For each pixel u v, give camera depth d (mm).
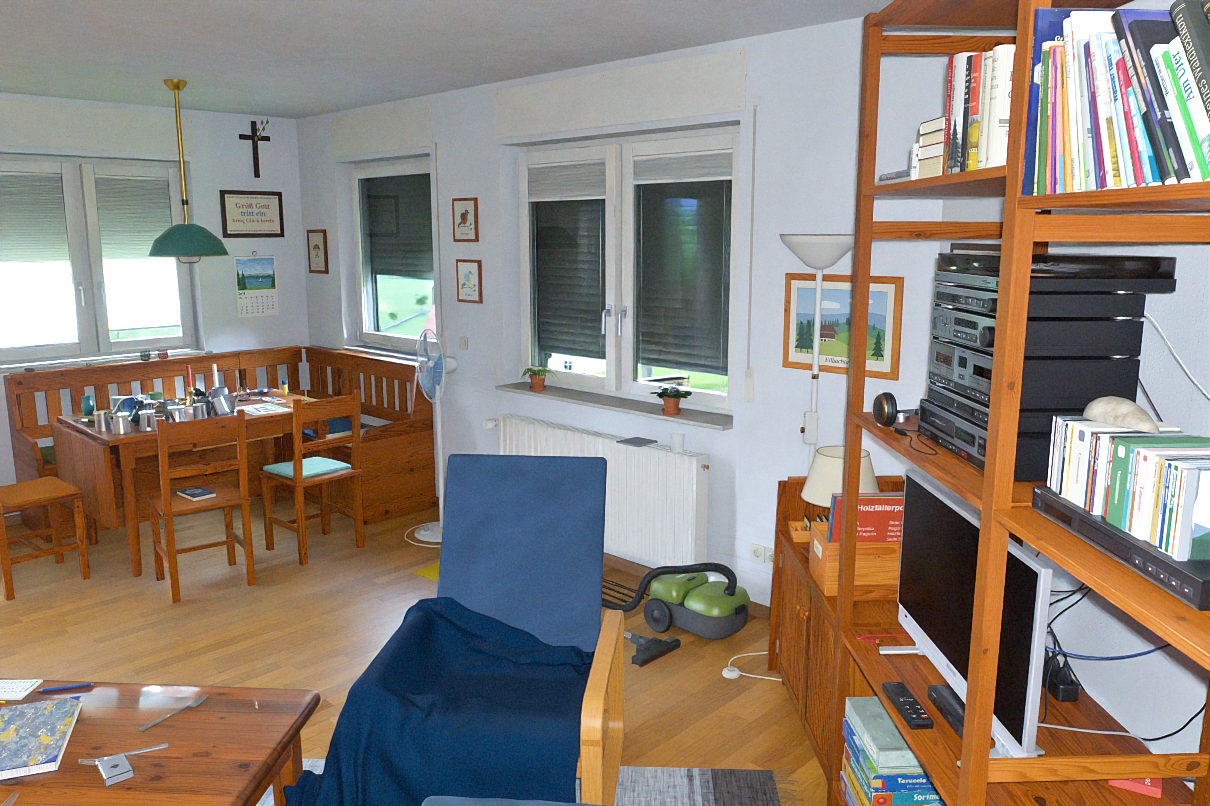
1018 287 1485
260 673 3556
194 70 4447
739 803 2733
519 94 4722
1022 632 1734
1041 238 1488
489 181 4994
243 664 3630
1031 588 1698
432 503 5712
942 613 2129
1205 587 1109
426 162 5525
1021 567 1738
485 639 2862
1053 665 2172
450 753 2355
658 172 4298
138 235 5796
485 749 2347
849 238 3285
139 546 4548
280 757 2258
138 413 4634
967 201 3053
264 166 6235
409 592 4367
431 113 5273
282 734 2304
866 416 2340
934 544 2177
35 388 5297
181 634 3901
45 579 4519
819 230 3627
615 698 3068
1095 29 1301
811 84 3564
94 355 5731
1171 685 1988
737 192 3987
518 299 5133
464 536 2973
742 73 3767
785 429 3866
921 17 2113
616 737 3053
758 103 3722
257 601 4256
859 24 3392
